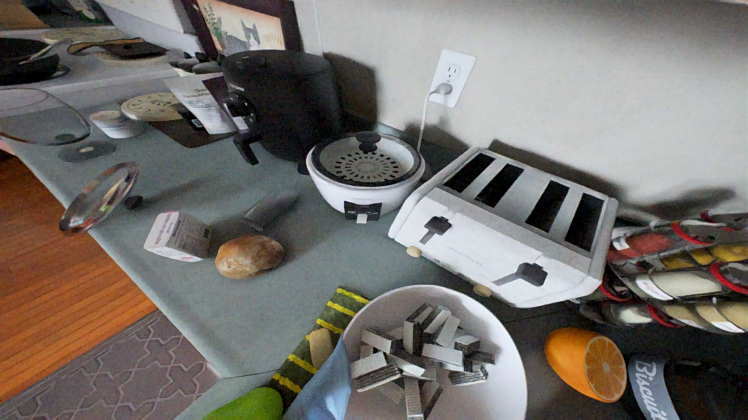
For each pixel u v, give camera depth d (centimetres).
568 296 26.3
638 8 25.1
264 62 39.0
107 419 74.6
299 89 39.7
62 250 111.2
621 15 26.1
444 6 34.6
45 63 61.8
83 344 87.5
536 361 33.1
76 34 85.1
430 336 31.4
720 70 25.2
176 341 90.6
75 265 107.0
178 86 49.7
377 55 47.2
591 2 26.6
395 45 43.5
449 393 28.6
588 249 28.3
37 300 95.9
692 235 24.6
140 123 63.5
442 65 41.0
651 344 36.3
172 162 54.1
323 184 36.1
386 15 40.2
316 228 45.3
